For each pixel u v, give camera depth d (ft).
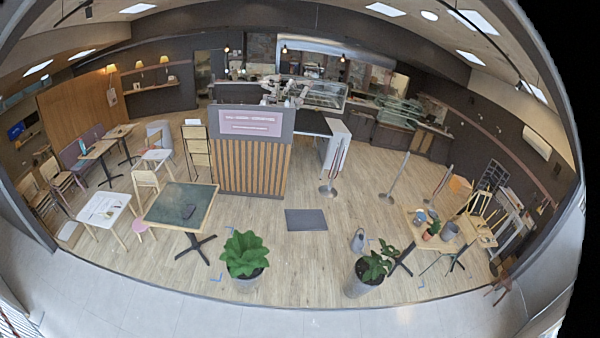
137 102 17.772
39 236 5.167
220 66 17.333
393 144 14.782
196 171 11.071
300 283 6.446
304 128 9.246
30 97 9.496
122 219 8.114
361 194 10.135
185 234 7.787
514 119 4.939
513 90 4.133
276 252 7.380
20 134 9.633
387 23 8.695
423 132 13.569
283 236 7.951
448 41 6.202
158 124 10.630
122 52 13.447
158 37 12.161
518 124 4.640
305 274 6.707
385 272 4.742
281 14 9.989
